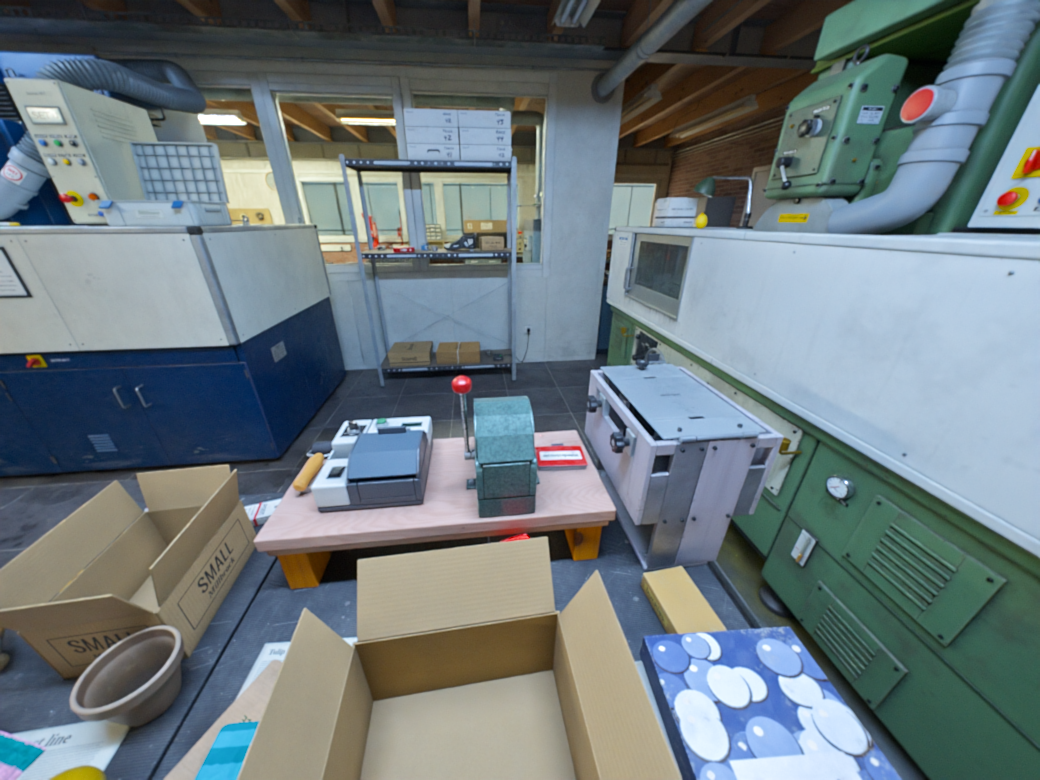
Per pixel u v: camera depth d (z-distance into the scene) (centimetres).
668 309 201.3
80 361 189.9
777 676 49.5
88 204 172.0
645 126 578.4
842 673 114.5
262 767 32.2
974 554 81.9
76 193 169.5
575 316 381.6
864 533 104.4
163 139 226.0
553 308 375.1
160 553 77.5
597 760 37.8
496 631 51.9
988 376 75.2
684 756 43.0
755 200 476.8
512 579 52.5
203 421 211.0
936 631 88.7
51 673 58.9
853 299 101.2
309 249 281.4
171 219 169.1
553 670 58.0
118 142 178.3
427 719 53.0
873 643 103.4
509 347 379.8
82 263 166.9
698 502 68.3
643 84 358.7
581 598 49.1
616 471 77.3
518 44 245.2
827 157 128.0
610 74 266.9
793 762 41.6
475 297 361.1
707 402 74.0
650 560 74.2
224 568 70.9
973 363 77.4
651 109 457.7
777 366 127.9
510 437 64.7
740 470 65.8
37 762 49.1
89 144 164.5
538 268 355.3
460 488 76.7
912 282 87.4
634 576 74.7
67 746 50.6
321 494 68.0
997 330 73.6
